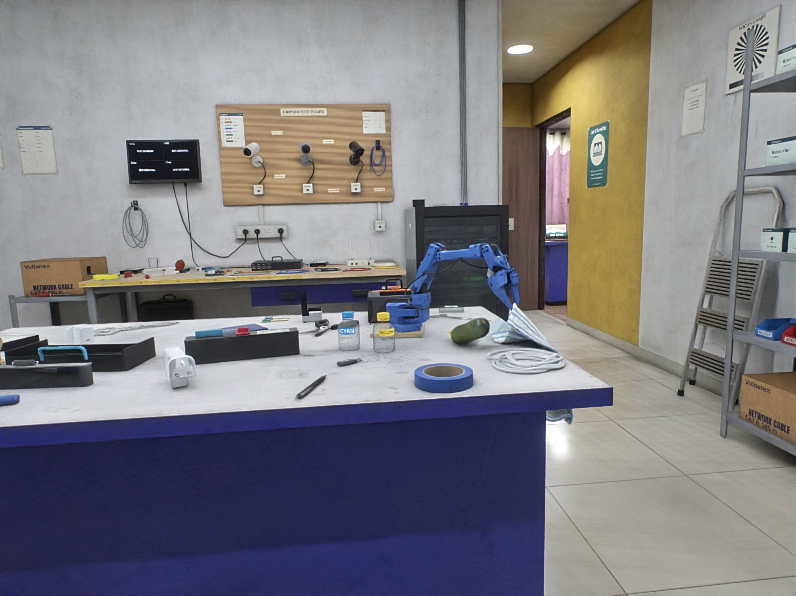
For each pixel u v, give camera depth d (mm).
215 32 3225
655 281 3603
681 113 3246
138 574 976
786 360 2539
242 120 3301
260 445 965
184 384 1006
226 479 967
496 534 1046
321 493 992
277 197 3395
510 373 1029
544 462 1034
